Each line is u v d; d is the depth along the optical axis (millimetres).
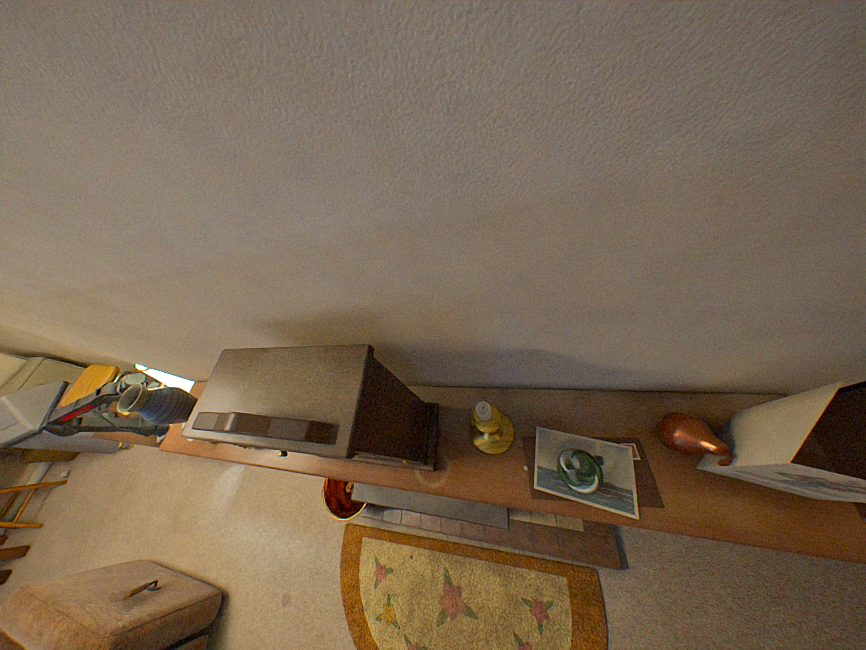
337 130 156
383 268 263
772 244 191
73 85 151
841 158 141
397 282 281
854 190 154
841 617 862
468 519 811
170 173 195
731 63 115
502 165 163
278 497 1645
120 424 1280
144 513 1893
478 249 227
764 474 335
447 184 178
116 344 610
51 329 564
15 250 309
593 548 1083
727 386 427
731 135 137
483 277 258
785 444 298
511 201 184
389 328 379
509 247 221
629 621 990
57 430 1117
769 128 133
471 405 567
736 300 247
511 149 155
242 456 682
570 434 484
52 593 1201
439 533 1302
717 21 105
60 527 2071
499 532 1199
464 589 1167
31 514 2240
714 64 116
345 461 592
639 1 103
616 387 489
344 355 321
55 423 1108
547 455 479
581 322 309
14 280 378
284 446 285
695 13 104
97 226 256
